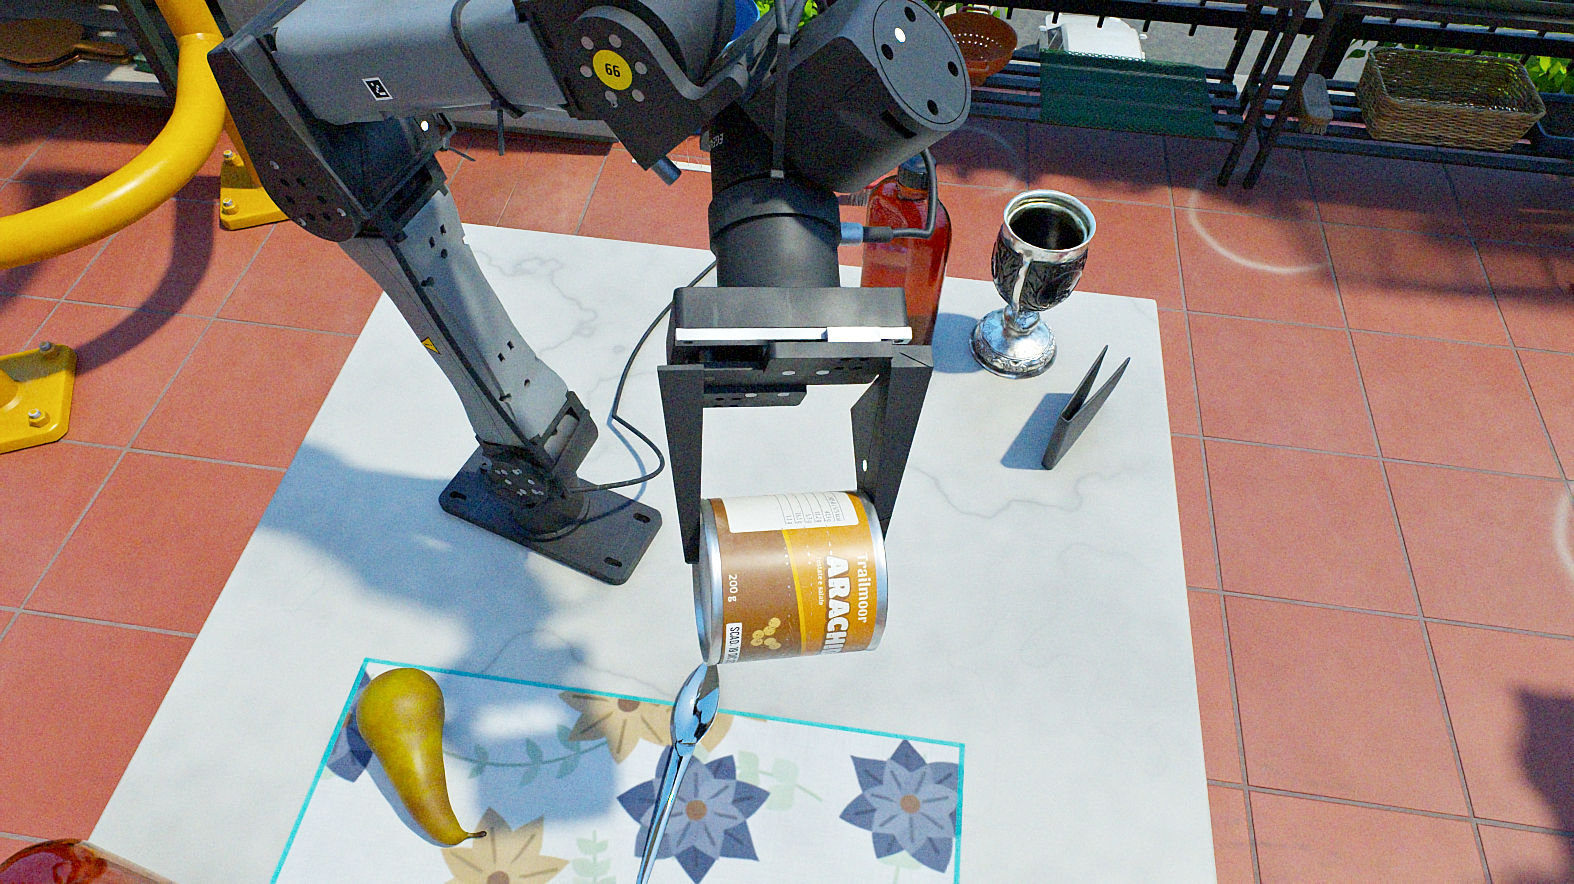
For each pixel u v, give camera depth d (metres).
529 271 1.041
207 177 2.268
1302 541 1.741
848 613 0.430
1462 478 1.826
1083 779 0.736
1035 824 0.717
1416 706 1.566
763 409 0.937
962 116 0.403
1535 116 2.087
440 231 0.613
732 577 0.417
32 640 1.596
